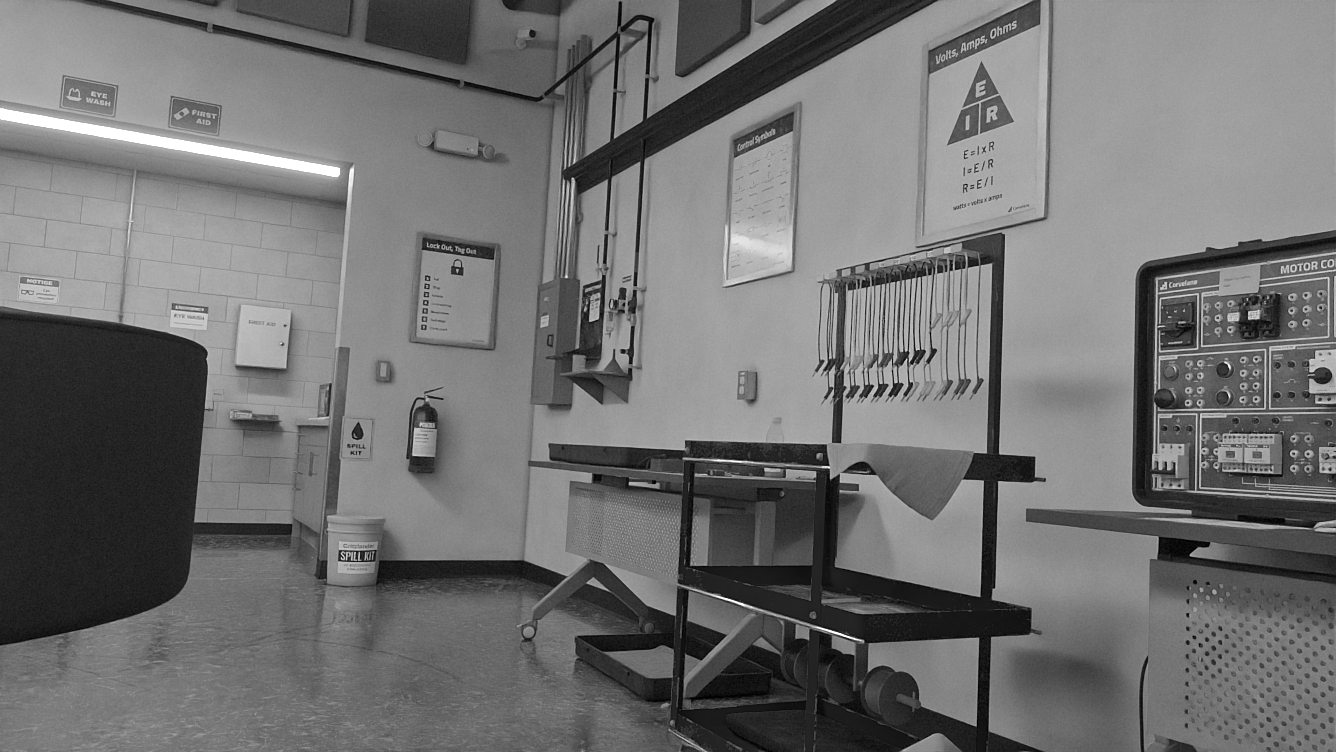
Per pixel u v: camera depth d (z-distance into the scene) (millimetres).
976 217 2901
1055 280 2630
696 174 4507
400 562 5752
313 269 7847
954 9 3071
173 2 5331
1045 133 2687
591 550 3922
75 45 5107
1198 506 1823
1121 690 2350
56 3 5076
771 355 3824
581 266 5670
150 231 7321
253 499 7565
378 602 4857
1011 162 2797
